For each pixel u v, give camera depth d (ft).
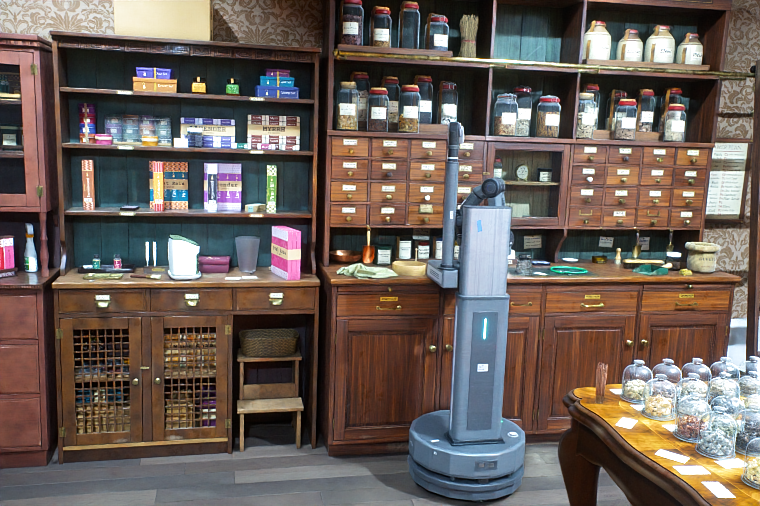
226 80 12.060
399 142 12.081
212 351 12.000
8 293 10.680
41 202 10.990
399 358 11.679
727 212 14.448
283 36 12.188
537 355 12.161
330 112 11.723
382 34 11.889
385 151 12.057
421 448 10.634
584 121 12.671
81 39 10.946
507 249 10.273
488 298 10.268
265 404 12.093
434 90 12.783
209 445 11.789
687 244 12.905
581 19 12.372
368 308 11.421
